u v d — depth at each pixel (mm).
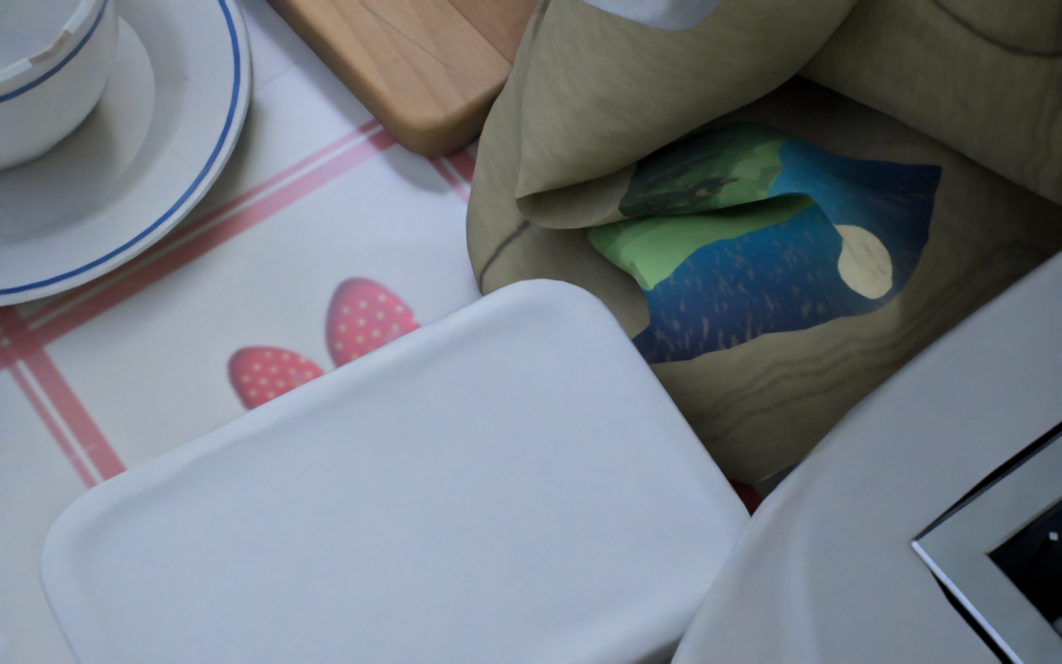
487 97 497
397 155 506
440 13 509
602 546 393
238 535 392
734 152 439
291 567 389
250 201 498
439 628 383
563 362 413
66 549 388
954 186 442
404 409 407
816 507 260
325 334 479
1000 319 274
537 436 404
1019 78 401
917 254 421
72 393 470
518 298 419
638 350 435
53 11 504
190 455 399
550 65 454
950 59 410
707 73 422
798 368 417
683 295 426
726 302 422
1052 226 471
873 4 421
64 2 502
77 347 476
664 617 384
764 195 429
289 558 390
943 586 254
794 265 426
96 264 470
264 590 386
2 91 442
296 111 512
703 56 418
